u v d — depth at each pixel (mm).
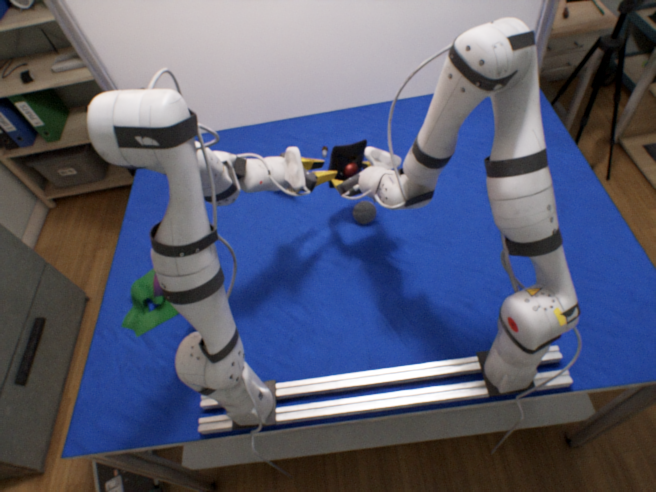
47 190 2816
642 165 2310
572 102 2364
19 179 2657
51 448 1923
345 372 1048
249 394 818
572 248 1160
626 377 954
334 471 1714
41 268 2025
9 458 1683
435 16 1390
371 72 1531
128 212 1477
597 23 1967
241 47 1415
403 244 1243
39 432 1851
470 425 1526
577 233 1185
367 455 1731
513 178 619
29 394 1832
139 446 1012
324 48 1444
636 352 982
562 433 1681
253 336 1138
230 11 1321
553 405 1527
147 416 1052
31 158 2630
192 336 754
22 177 2626
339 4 1333
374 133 1539
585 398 1526
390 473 1682
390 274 1191
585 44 2063
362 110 1624
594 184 1274
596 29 1980
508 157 625
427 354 1046
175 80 693
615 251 1137
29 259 1960
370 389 1016
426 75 1561
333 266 1232
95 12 1289
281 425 996
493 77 553
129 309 1243
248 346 1123
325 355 1080
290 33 1393
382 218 1309
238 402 842
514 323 718
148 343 1169
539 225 635
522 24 572
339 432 1573
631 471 1579
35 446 1817
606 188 2334
